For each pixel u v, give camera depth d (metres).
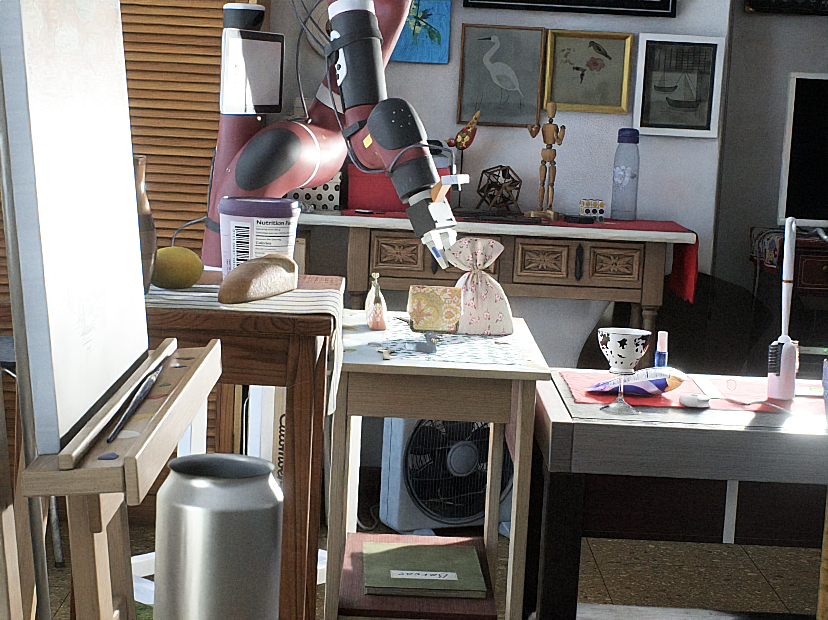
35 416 1.301
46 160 1.318
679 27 4.504
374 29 3.191
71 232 1.398
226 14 3.286
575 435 2.745
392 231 4.237
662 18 4.501
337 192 4.325
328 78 3.184
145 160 2.086
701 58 4.500
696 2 4.496
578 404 2.899
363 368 2.667
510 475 4.318
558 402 2.909
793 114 4.660
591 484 2.781
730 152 5.089
